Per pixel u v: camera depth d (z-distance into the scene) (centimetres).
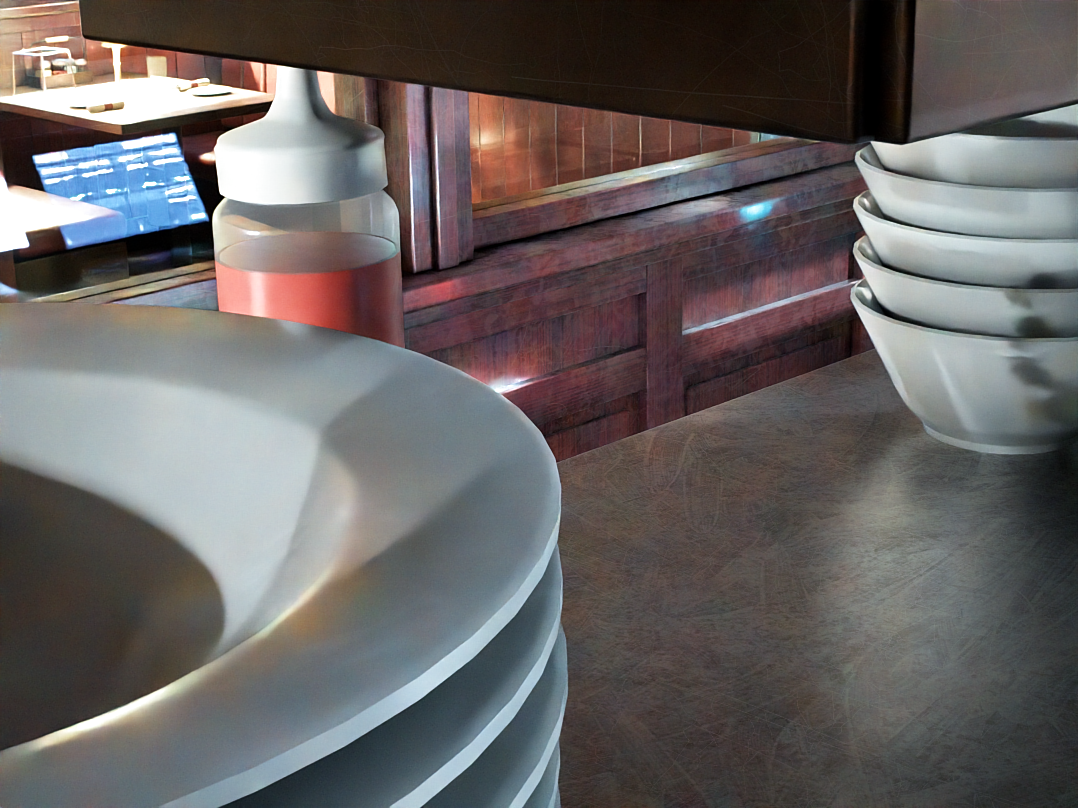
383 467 35.2
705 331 315.0
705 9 31.9
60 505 40.1
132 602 37.4
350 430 37.4
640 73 33.4
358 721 24.6
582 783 52.6
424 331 268.7
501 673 29.2
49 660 36.2
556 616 31.4
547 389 290.0
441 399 37.9
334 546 32.3
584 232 287.1
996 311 73.4
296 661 26.8
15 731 33.4
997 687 57.7
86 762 23.9
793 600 64.4
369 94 258.1
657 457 78.8
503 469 33.7
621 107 34.0
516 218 281.1
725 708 56.8
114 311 44.9
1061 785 51.9
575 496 74.5
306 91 58.1
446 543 30.8
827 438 80.7
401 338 60.9
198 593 36.0
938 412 78.0
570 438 298.0
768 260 326.6
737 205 304.5
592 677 59.0
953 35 30.6
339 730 24.3
